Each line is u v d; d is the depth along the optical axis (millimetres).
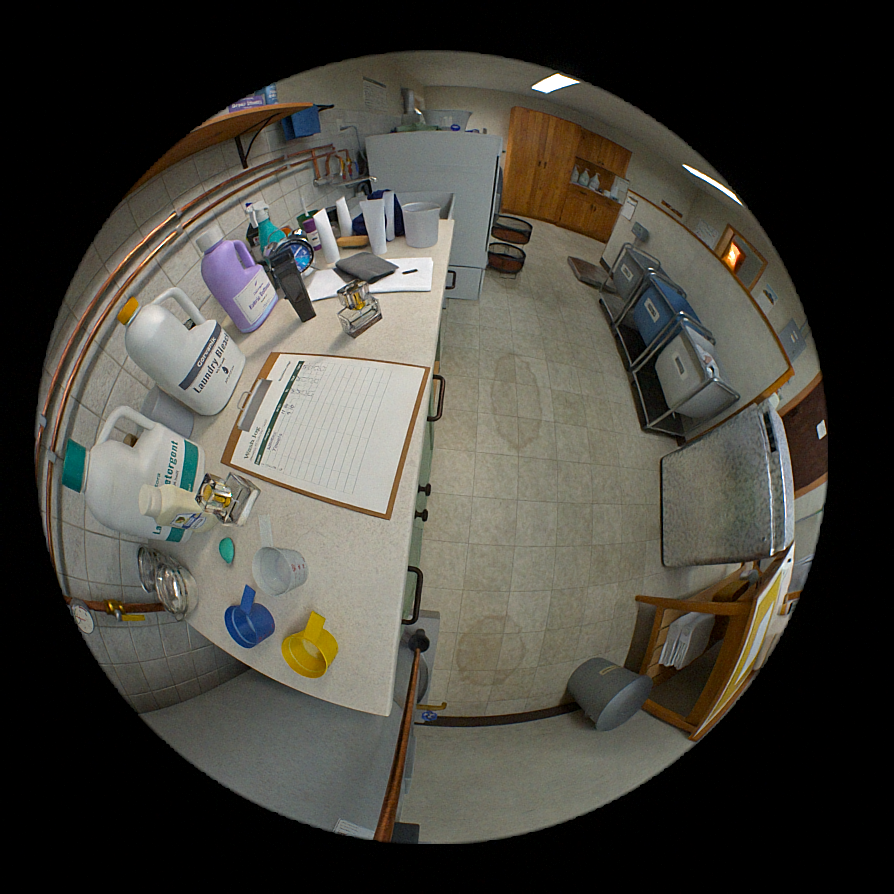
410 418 338
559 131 819
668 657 514
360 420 338
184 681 181
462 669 895
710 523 660
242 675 302
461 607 1016
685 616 600
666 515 1039
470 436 1301
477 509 1175
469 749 494
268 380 367
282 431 335
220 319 450
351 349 389
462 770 345
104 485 100
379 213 393
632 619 903
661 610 707
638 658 782
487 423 1325
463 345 1510
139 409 254
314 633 204
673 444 1268
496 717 743
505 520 1154
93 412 120
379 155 626
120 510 126
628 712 350
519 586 1041
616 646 853
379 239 461
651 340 1121
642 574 997
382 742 255
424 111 503
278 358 385
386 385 357
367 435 331
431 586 1055
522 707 773
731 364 652
